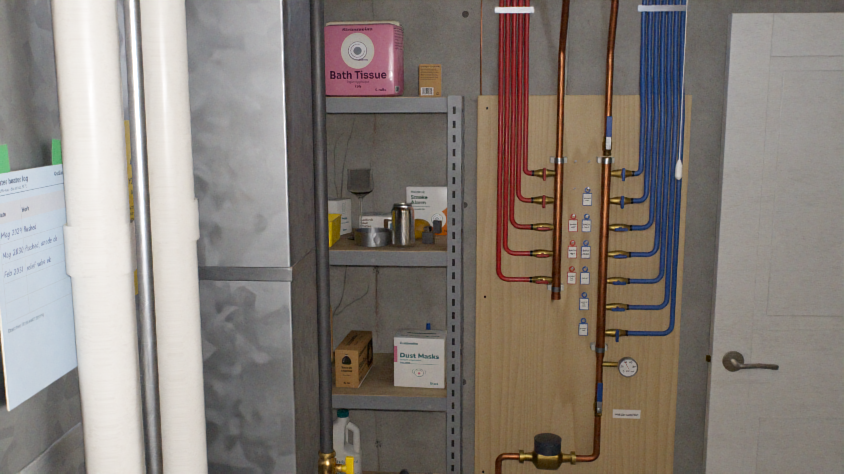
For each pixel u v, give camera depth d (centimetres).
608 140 247.2
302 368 131.5
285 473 128.3
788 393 248.3
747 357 247.0
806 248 241.1
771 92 234.7
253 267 122.9
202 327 125.4
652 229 258.0
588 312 264.0
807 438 250.7
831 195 238.2
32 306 78.2
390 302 270.7
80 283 80.7
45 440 82.0
